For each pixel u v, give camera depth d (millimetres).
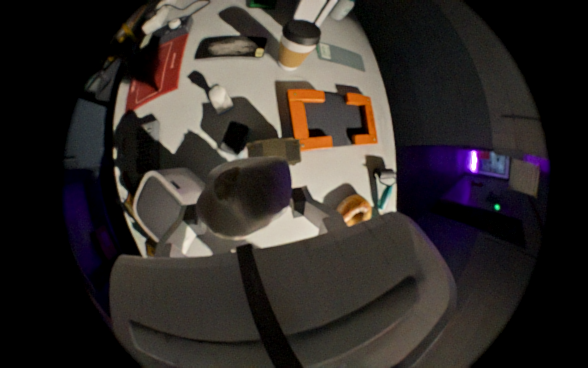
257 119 234
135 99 115
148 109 143
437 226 1487
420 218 1836
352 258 55
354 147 311
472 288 426
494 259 442
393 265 52
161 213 119
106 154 354
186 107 180
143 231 172
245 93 216
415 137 1066
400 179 1588
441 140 816
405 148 1549
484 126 400
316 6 123
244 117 225
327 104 266
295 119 238
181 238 66
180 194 130
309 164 281
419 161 1721
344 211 297
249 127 226
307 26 130
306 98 238
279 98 239
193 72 166
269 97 232
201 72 173
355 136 286
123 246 569
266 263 51
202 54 155
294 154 207
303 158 275
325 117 270
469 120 512
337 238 63
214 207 70
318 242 61
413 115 1008
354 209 299
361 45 272
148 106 141
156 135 157
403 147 1531
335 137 284
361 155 321
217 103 193
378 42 939
